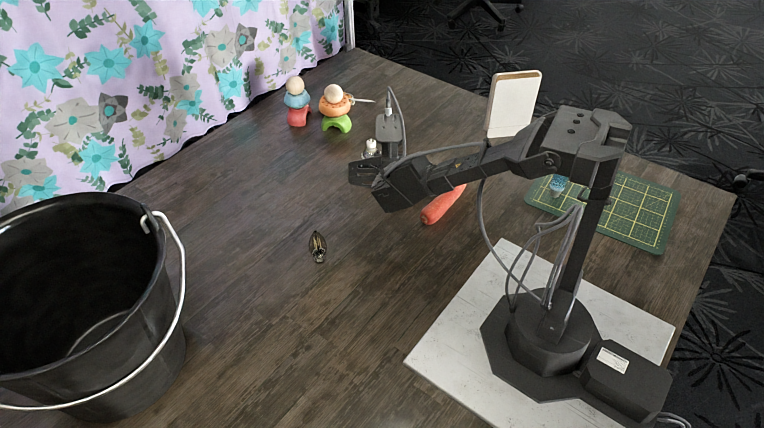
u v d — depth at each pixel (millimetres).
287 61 1440
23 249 768
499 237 1049
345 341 888
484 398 803
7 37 865
